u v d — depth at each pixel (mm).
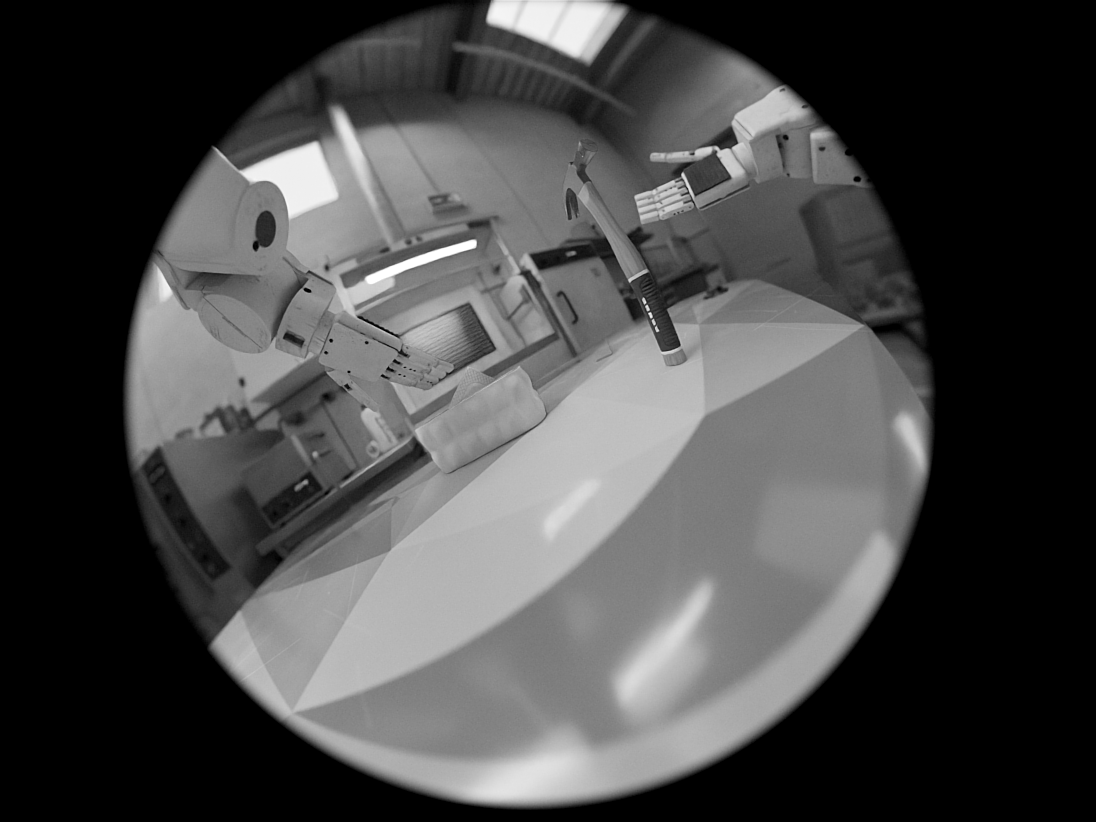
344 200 1030
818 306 127
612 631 53
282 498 500
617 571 75
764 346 148
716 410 127
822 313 114
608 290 1279
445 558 137
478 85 1394
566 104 2059
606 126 2558
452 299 1400
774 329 158
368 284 798
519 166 1738
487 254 1553
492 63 1102
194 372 567
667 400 182
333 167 938
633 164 2837
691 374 196
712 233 2672
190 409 548
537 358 985
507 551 120
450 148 1397
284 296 130
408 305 1224
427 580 120
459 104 1413
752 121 76
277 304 123
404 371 272
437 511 221
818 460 51
